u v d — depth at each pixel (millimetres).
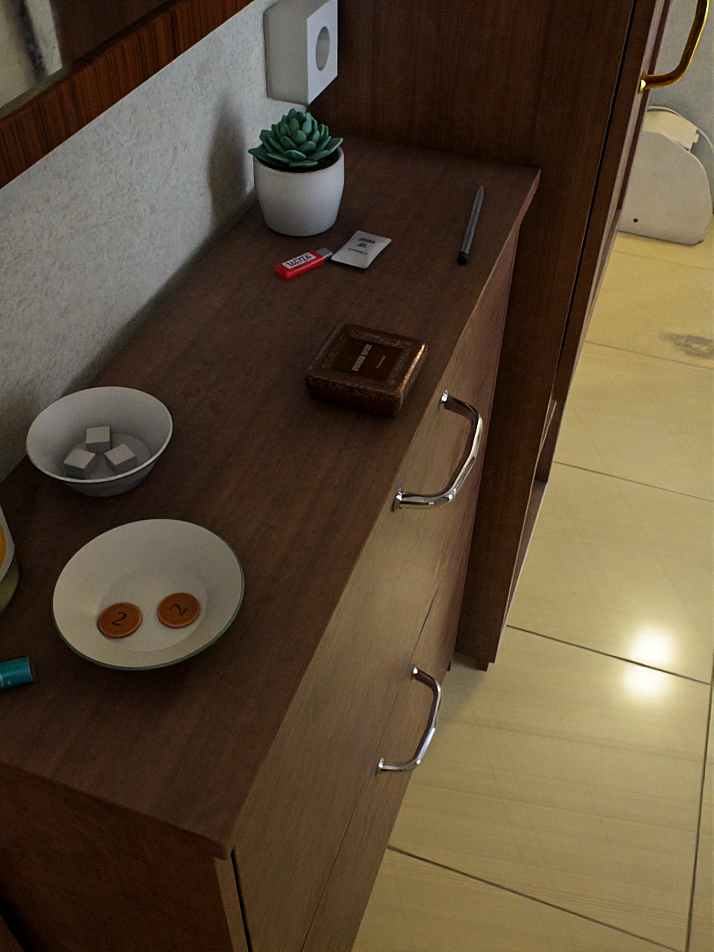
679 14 2439
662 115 2516
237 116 856
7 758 477
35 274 627
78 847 543
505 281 1007
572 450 1985
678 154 2446
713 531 1823
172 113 744
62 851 558
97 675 514
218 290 790
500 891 1317
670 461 1966
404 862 1344
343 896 998
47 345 660
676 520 1843
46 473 582
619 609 1680
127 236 726
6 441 642
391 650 886
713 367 2202
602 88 890
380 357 689
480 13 883
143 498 612
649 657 1607
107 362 744
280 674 516
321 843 781
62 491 616
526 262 1041
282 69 882
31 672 505
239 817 461
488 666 1588
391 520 718
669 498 1887
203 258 862
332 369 679
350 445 653
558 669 1586
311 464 638
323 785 723
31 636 532
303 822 683
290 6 864
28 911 680
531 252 1030
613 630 1647
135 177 716
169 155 756
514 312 1089
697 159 2440
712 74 2506
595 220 982
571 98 906
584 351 2240
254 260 826
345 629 654
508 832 1379
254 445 651
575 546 1788
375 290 794
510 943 1267
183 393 691
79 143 637
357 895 1117
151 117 716
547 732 1499
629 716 1522
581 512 1854
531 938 1272
